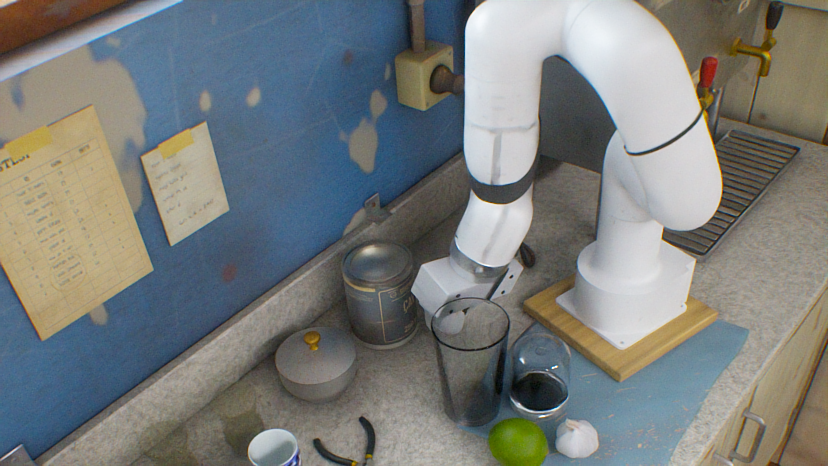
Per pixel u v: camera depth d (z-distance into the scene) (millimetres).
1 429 873
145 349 983
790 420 1774
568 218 1314
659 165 801
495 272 980
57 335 878
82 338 905
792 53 1377
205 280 1012
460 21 1187
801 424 1821
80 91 781
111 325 929
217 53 884
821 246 1208
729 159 1370
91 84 786
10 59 753
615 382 1045
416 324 1144
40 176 781
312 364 1017
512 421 935
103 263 879
